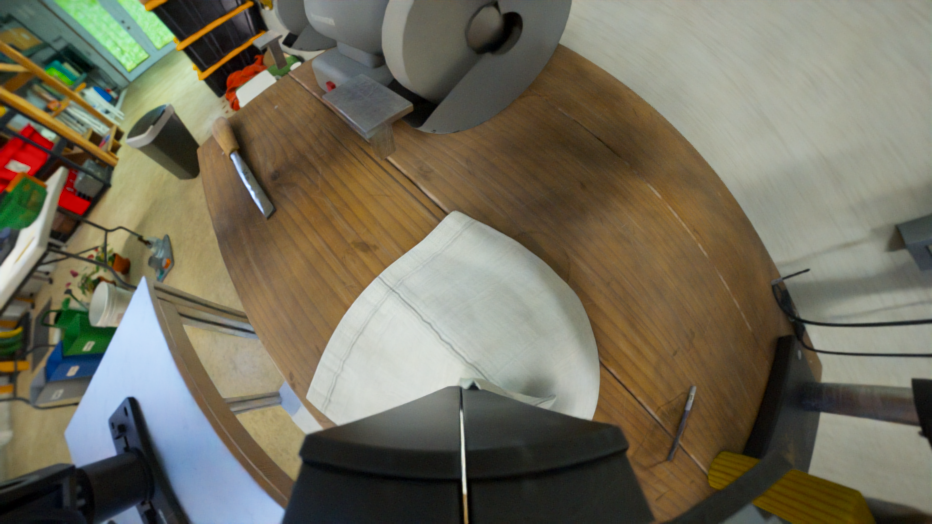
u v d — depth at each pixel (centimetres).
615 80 33.5
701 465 15.8
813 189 15.2
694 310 21.8
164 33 198.2
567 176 25.2
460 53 15.0
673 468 16.0
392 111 13.6
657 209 25.2
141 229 100.7
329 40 25.4
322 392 17.3
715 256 24.2
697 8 14.9
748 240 26.2
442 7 10.5
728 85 19.3
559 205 24.0
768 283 24.2
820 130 11.2
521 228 23.0
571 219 23.7
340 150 24.6
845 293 14.6
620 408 18.5
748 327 21.8
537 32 15.6
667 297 22.0
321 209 22.4
